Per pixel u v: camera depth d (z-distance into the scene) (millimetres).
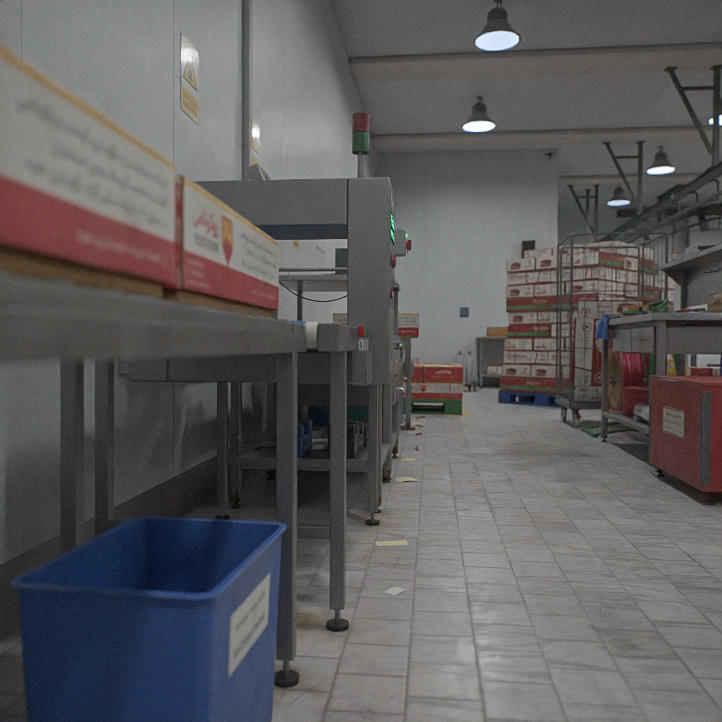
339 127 7394
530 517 2822
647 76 8647
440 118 10272
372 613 1803
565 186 14599
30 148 559
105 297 595
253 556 1099
